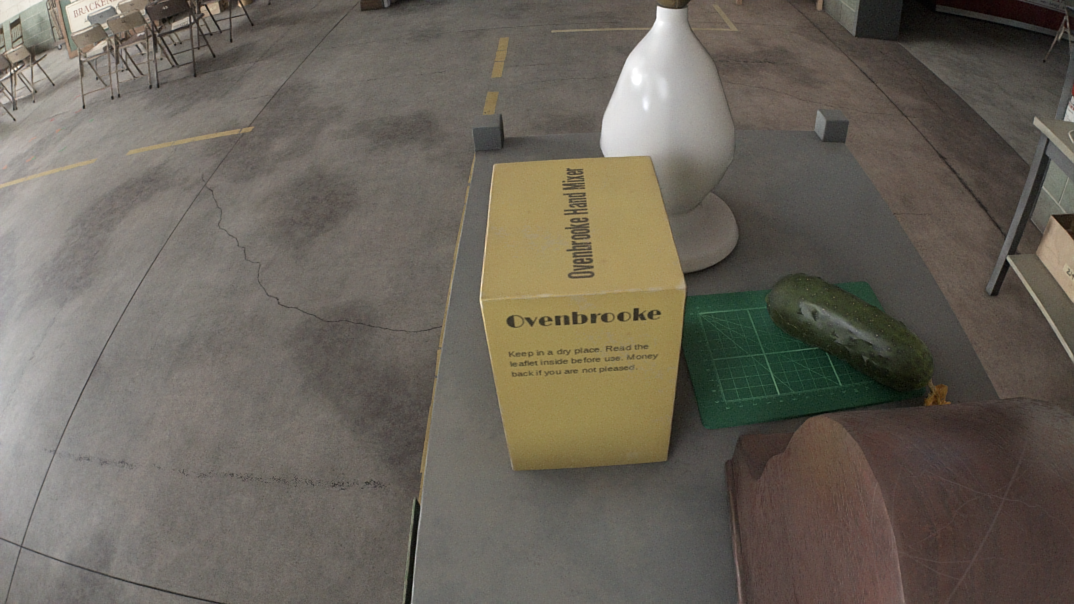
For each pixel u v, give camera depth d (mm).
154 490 1698
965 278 2388
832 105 3597
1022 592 131
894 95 3764
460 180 3005
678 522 381
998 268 2225
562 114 3493
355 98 3843
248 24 5737
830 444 209
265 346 2207
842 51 4351
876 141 3264
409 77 4039
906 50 4487
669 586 348
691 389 462
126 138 3838
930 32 4957
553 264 334
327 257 2598
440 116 3546
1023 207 2017
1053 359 2012
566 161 411
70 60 6498
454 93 3783
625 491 400
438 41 4566
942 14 5524
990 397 435
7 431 1800
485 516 387
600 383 360
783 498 265
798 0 5388
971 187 2928
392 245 2642
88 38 4277
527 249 344
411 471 1815
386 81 4018
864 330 436
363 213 2833
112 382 2049
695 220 574
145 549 1526
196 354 2174
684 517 383
